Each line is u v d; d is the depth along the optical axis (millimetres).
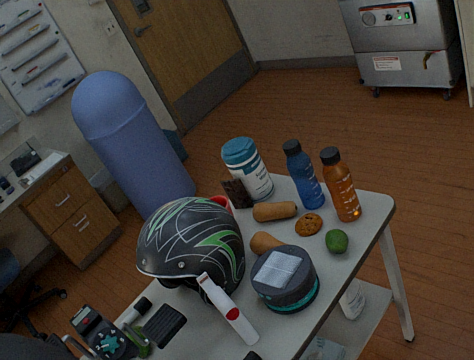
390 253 1180
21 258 2880
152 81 3462
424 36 2364
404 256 1812
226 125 3604
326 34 3506
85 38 2991
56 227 2486
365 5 2480
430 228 1870
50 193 2430
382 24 2461
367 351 1531
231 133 3445
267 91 3829
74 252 2595
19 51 2643
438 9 2188
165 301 1129
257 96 3828
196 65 3765
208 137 3560
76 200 2560
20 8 2588
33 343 233
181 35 3596
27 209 2337
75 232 2583
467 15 2063
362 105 2972
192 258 931
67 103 2980
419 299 1611
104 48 3117
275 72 4124
